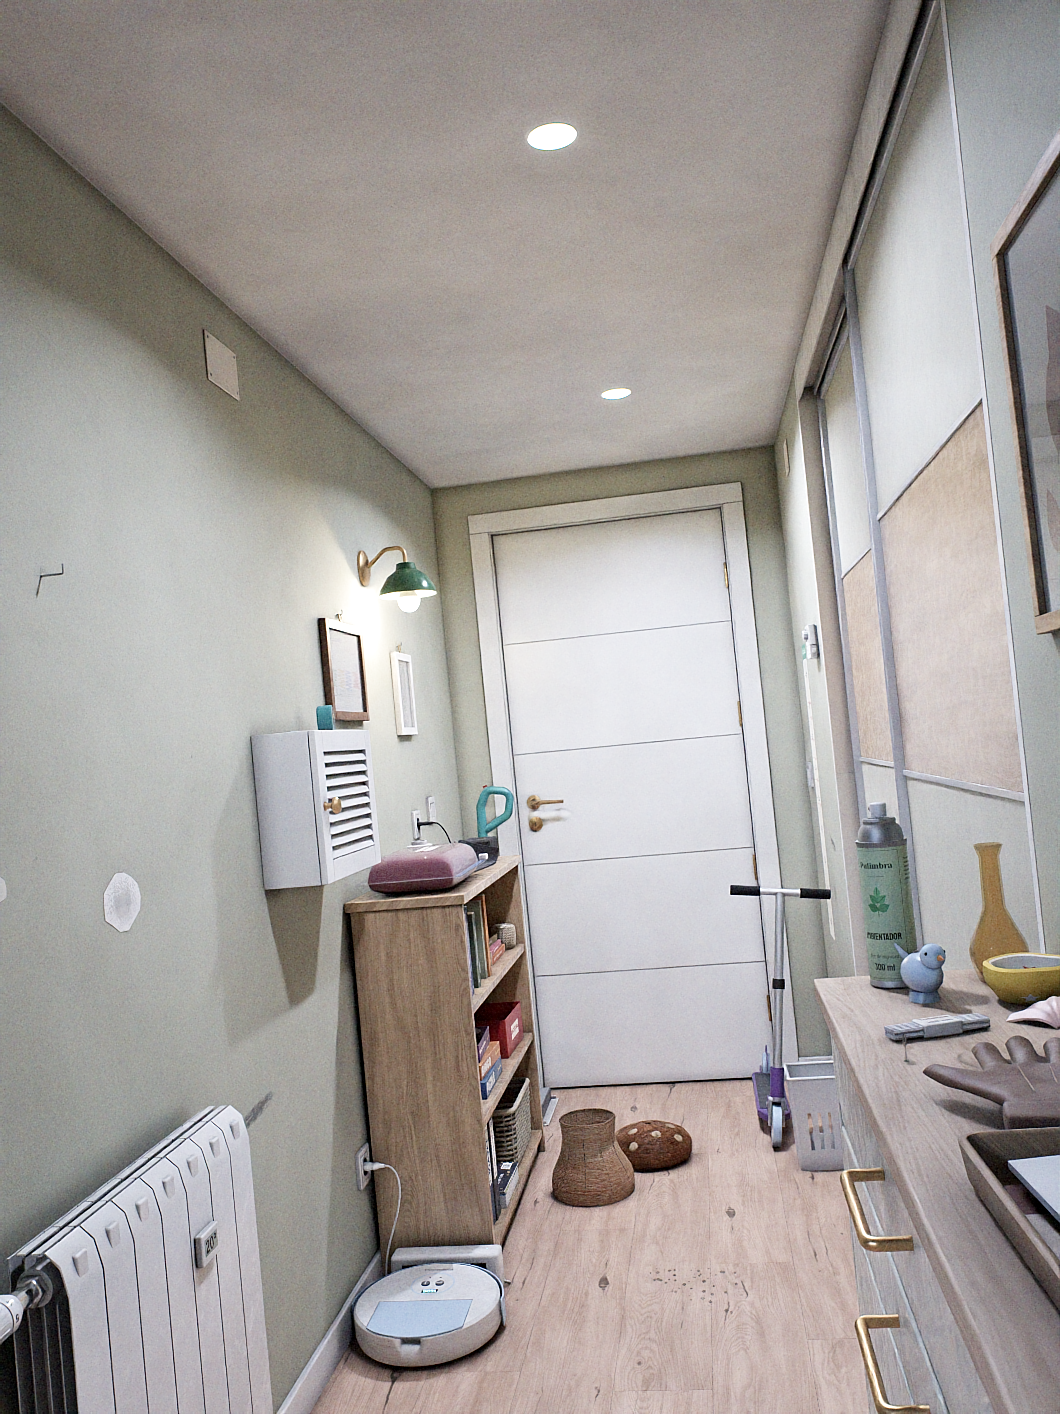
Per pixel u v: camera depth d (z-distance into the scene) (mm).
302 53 1650
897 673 2300
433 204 2140
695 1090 4182
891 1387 1018
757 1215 3068
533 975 4369
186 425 2238
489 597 4373
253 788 2392
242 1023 2223
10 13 1507
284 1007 2442
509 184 2092
